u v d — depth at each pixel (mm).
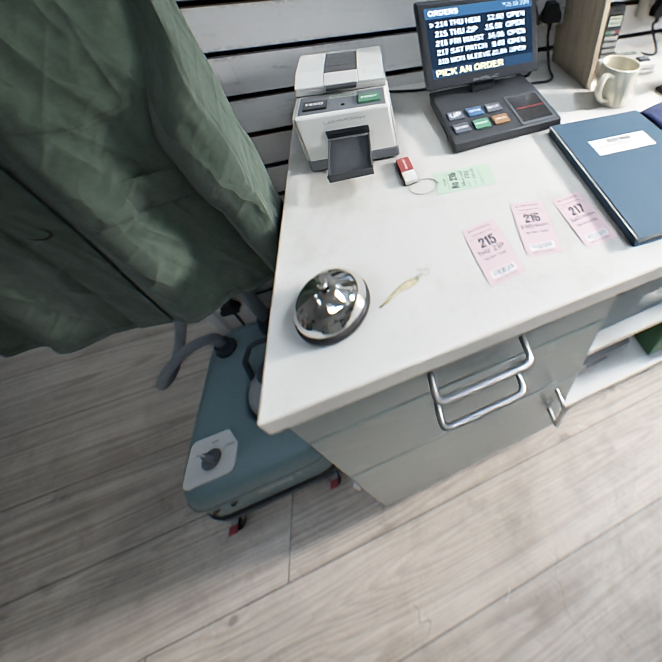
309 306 377
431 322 405
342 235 501
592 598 777
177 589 785
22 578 797
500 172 605
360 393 367
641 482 924
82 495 902
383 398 437
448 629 745
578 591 784
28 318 469
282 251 480
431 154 643
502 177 595
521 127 670
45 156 351
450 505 890
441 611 763
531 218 524
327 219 524
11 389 1085
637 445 983
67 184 374
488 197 559
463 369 475
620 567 811
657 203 525
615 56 768
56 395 1073
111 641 732
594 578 799
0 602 771
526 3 700
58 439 990
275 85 745
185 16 621
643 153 616
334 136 568
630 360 1051
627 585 791
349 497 900
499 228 511
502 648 727
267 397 348
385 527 860
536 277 450
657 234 492
